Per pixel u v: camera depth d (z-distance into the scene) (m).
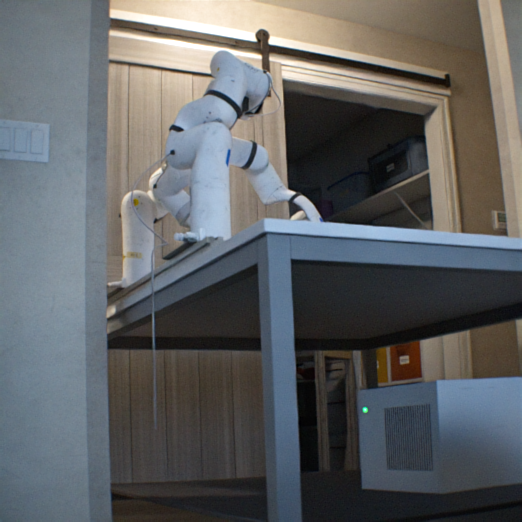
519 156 2.909
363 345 3.340
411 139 4.565
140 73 3.581
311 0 3.989
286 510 1.396
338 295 2.222
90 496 2.116
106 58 2.390
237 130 3.738
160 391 3.335
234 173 3.687
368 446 2.236
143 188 3.481
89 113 2.333
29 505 2.041
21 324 2.131
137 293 2.194
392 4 4.044
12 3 2.292
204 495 2.250
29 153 2.226
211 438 3.389
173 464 3.295
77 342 2.188
